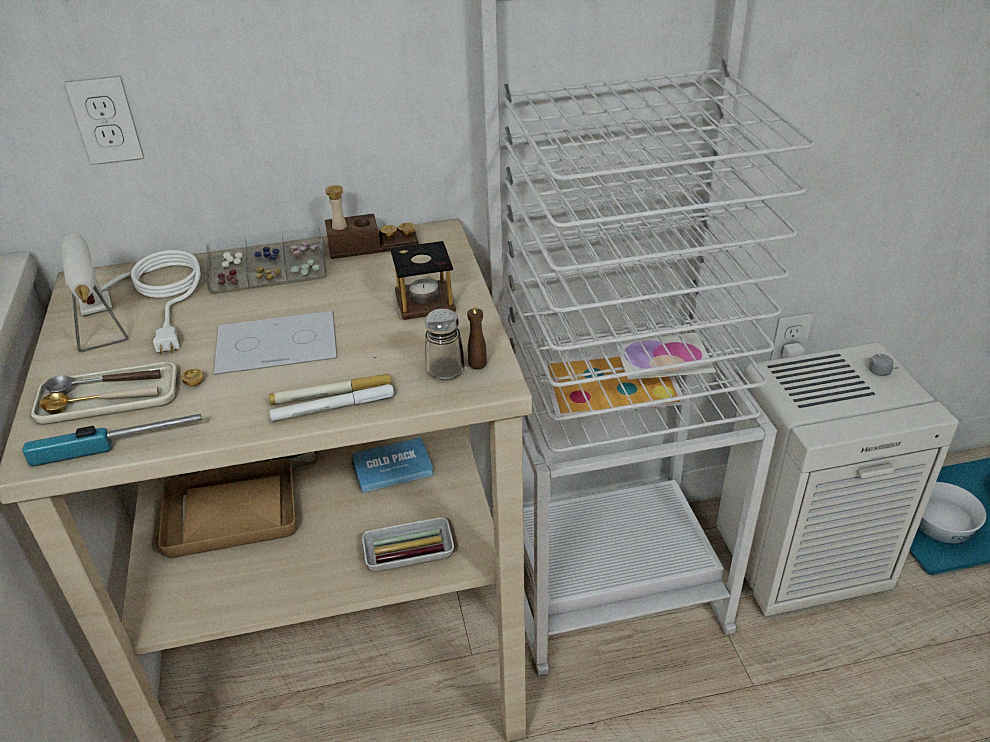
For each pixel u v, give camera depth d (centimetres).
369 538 134.4
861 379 155.2
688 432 181.1
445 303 118.6
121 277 126.9
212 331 116.9
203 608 126.2
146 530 138.1
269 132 125.6
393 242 131.3
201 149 125.0
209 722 156.0
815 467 145.1
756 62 135.5
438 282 122.7
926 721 152.0
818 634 166.2
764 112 140.9
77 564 105.9
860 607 170.6
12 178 121.7
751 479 144.2
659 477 186.9
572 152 137.8
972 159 155.4
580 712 155.3
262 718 156.3
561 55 128.2
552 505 174.6
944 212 161.1
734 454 170.3
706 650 164.2
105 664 117.5
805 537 156.4
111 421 103.3
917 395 151.4
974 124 151.0
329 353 112.0
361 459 146.8
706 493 192.5
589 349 162.2
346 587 128.3
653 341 140.3
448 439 152.3
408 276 113.6
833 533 157.5
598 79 131.6
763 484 144.0
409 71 124.8
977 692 155.9
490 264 141.7
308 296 122.8
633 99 134.7
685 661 162.6
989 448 203.5
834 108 143.2
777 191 150.5
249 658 165.9
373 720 155.3
